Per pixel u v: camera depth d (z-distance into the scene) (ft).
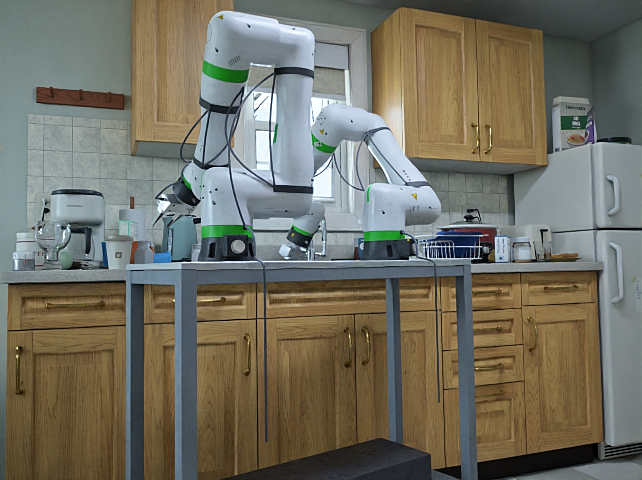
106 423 6.056
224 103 5.066
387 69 9.099
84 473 5.942
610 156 8.646
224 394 6.505
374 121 7.021
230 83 4.971
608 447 8.634
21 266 5.804
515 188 10.338
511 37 9.416
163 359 6.290
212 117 5.152
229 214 4.806
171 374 6.320
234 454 6.527
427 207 6.280
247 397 6.590
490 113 9.178
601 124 11.209
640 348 8.643
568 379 8.274
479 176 10.277
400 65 8.709
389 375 6.838
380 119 7.095
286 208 5.100
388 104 9.062
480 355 7.756
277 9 9.105
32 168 7.695
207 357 6.458
